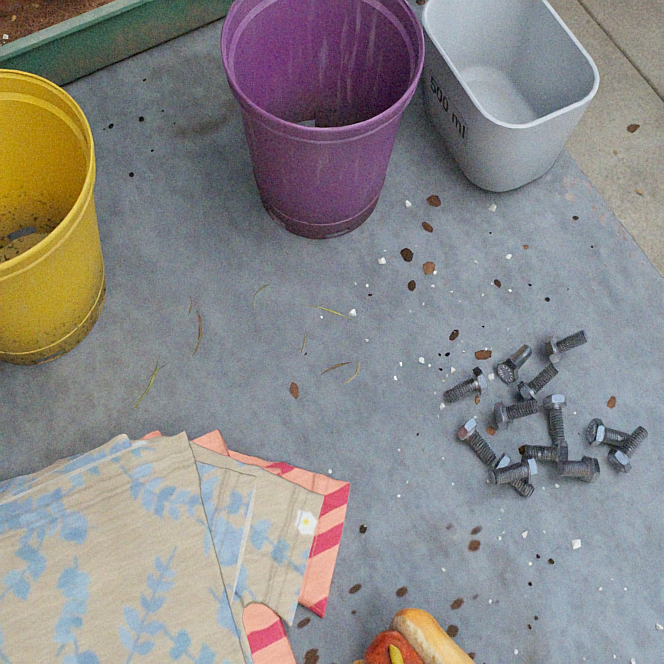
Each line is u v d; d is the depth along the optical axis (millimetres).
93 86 579
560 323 502
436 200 541
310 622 415
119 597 391
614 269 521
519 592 426
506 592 425
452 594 424
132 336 488
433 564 431
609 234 534
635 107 1779
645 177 1689
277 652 394
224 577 403
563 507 448
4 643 377
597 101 1783
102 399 468
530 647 413
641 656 413
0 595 387
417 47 460
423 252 523
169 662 377
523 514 445
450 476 454
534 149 508
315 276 511
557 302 509
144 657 379
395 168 554
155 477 420
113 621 386
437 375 482
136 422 462
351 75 529
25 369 475
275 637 398
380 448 460
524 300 508
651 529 443
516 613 421
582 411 475
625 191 1670
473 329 498
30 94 442
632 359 492
